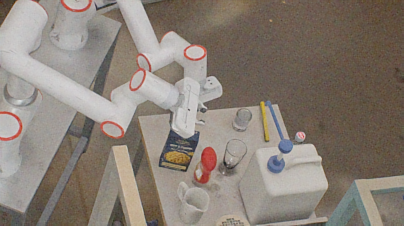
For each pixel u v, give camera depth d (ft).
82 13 13.461
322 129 17.971
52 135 13.151
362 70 18.885
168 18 18.557
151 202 16.464
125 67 17.771
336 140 17.909
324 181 12.691
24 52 11.267
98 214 10.138
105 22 14.304
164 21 18.500
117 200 15.106
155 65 12.574
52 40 13.905
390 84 18.850
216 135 13.756
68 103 11.361
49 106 13.374
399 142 18.182
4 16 17.797
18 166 12.738
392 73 19.002
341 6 19.624
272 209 12.768
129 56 17.915
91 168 16.560
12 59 11.194
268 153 12.729
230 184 13.393
